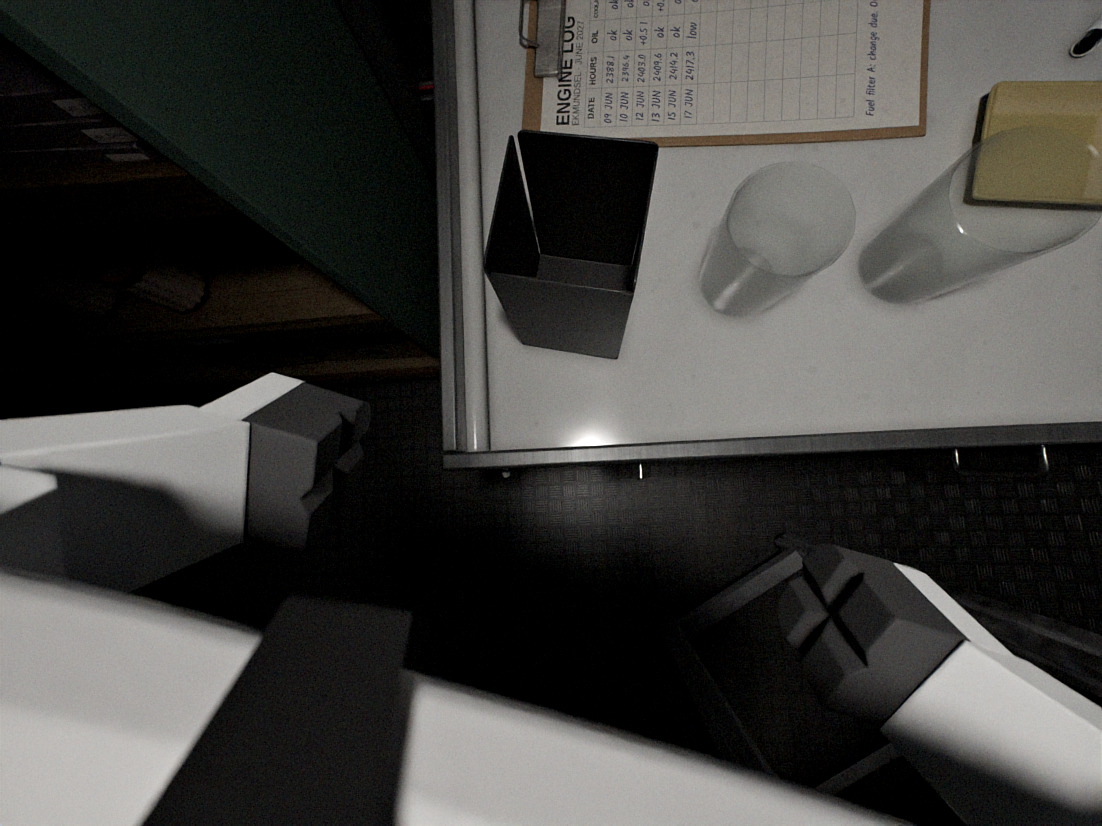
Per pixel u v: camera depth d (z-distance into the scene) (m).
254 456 0.057
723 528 1.143
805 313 0.363
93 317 0.795
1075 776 0.051
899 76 0.371
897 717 0.063
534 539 1.193
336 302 0.760
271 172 0.422
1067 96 0.346
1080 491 1.069
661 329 0.374
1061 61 0.362
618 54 0.401
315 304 0.764
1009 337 0.345
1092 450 1.075
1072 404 0.336
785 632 0.076
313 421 0.059
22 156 0.393
